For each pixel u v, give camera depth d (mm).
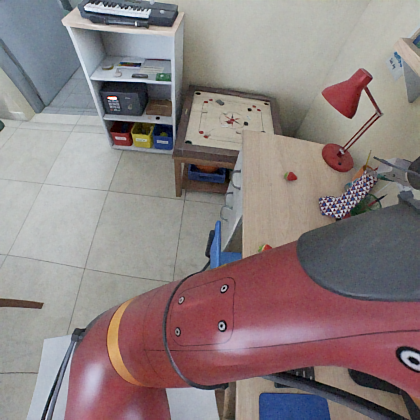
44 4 1848
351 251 90
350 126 1101
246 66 1396
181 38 1189
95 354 233
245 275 132
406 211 90
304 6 1054
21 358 1070
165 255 1447
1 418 974
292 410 515
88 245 1417
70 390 247
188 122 1349
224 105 1469
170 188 1694
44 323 1156
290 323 94
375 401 547
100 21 936
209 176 1580
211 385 162
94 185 1643
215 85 1553
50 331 1140
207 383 146
